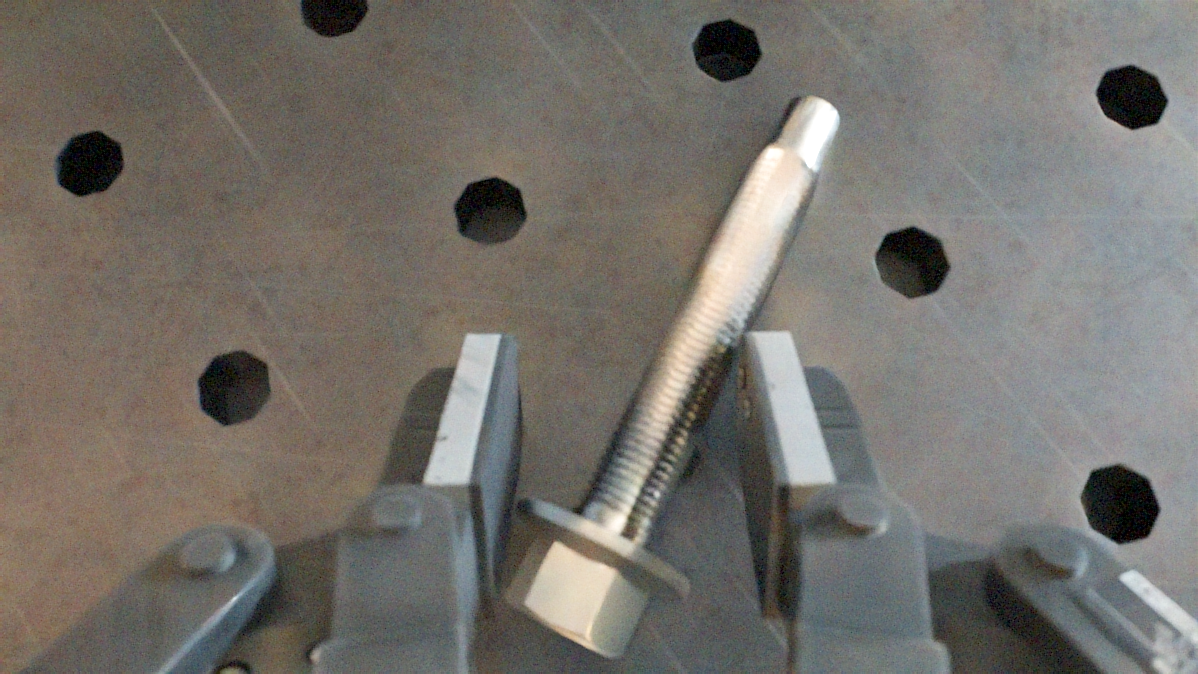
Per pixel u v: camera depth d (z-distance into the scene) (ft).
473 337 0.439
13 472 0.490
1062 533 0.313
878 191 0.520
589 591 0.399
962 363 0.496
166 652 0.276
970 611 0.306
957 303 0.504
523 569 0.426
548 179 0.525
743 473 0.443
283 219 0.522
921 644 0.256
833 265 0.510
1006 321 0.501
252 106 0.539
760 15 0.548
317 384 0.499
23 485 0.488
